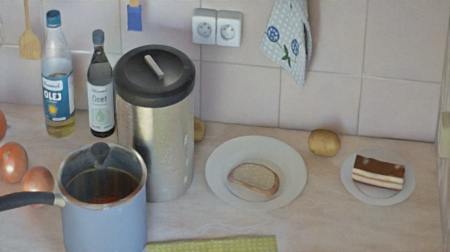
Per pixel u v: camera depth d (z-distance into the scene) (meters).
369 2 2.456
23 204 2.166
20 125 2.643
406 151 2.591
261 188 2.449
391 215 2.412
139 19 2.492
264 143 2.570
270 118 2.640
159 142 2.351
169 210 2.414
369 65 2.535
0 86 2.690
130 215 2.220
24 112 2.684
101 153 2.211
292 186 2.454
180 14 2.531
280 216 2.405
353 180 2.482
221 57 2.574
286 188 2.457
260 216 2.404
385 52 2.513
